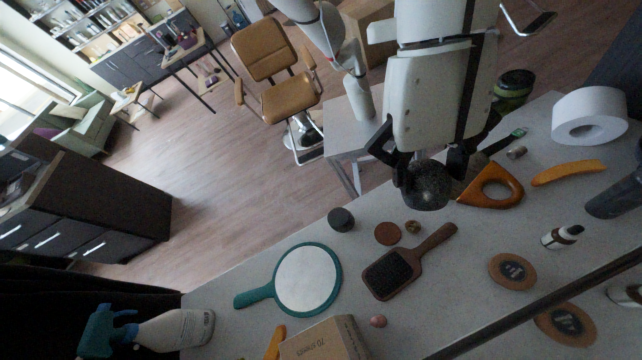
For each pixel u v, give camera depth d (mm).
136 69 4705
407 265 472
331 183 1693
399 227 536
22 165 1610
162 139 3255
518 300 391
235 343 519
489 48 180
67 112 3786
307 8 382
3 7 3772
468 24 152
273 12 5021
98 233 1598
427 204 278
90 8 4080
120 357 544
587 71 1464
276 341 475
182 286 1644
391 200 583
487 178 504
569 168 463
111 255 1810
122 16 4310
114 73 4615
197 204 2122
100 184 1722
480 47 164
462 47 162
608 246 389
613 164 455
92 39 4257
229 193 2047
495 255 407
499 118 241
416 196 279
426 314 425
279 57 1798
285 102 1692
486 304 403
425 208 284
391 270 472
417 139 220
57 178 1482
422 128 212
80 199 1531
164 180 2584
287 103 1675
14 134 1480
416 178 272
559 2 1925
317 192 1692
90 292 539
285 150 2111
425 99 194
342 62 719
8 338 415
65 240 1533
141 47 4483
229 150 2455
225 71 2775
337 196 1607
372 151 237
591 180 453
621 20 1595
